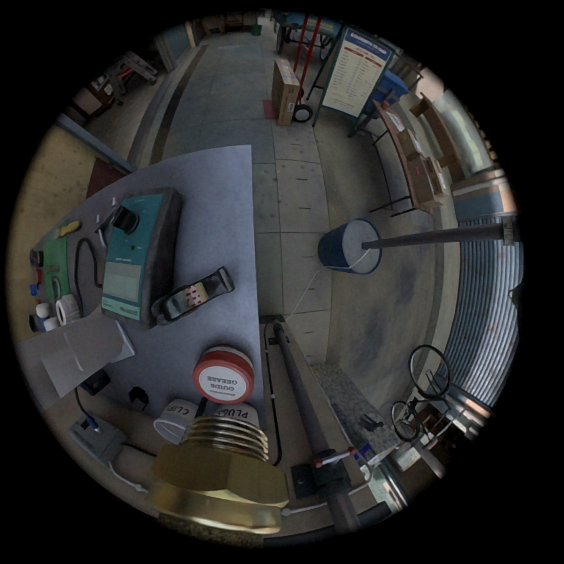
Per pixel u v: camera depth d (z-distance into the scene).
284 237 0.947
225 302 0.181
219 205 0.168
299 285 0.986
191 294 0.123
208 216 0.168
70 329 0.078
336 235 0.704
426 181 0.408
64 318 0.113
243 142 0.846
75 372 0.064
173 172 0.156
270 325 0.821
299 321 1.014
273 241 0.945
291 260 0.965
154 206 0.124
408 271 1.054
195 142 0.814
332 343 1.056
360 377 1.139
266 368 0.448
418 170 0.430
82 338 0.093
